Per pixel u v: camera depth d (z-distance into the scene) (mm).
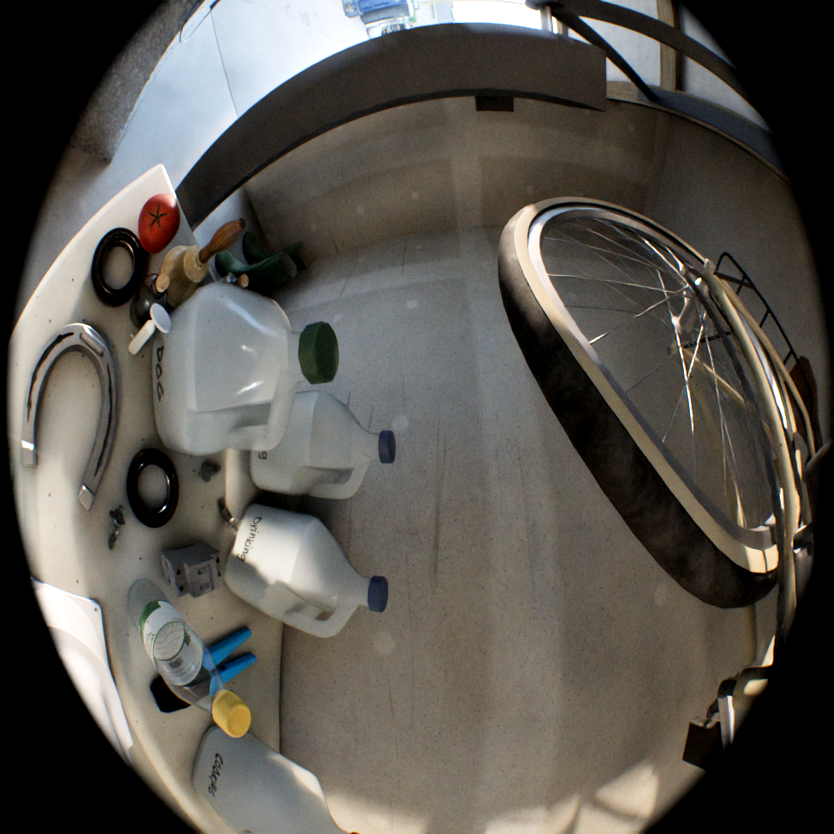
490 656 301
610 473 121
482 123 720
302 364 178
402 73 215
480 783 155
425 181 950
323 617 373
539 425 507
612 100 442
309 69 188
